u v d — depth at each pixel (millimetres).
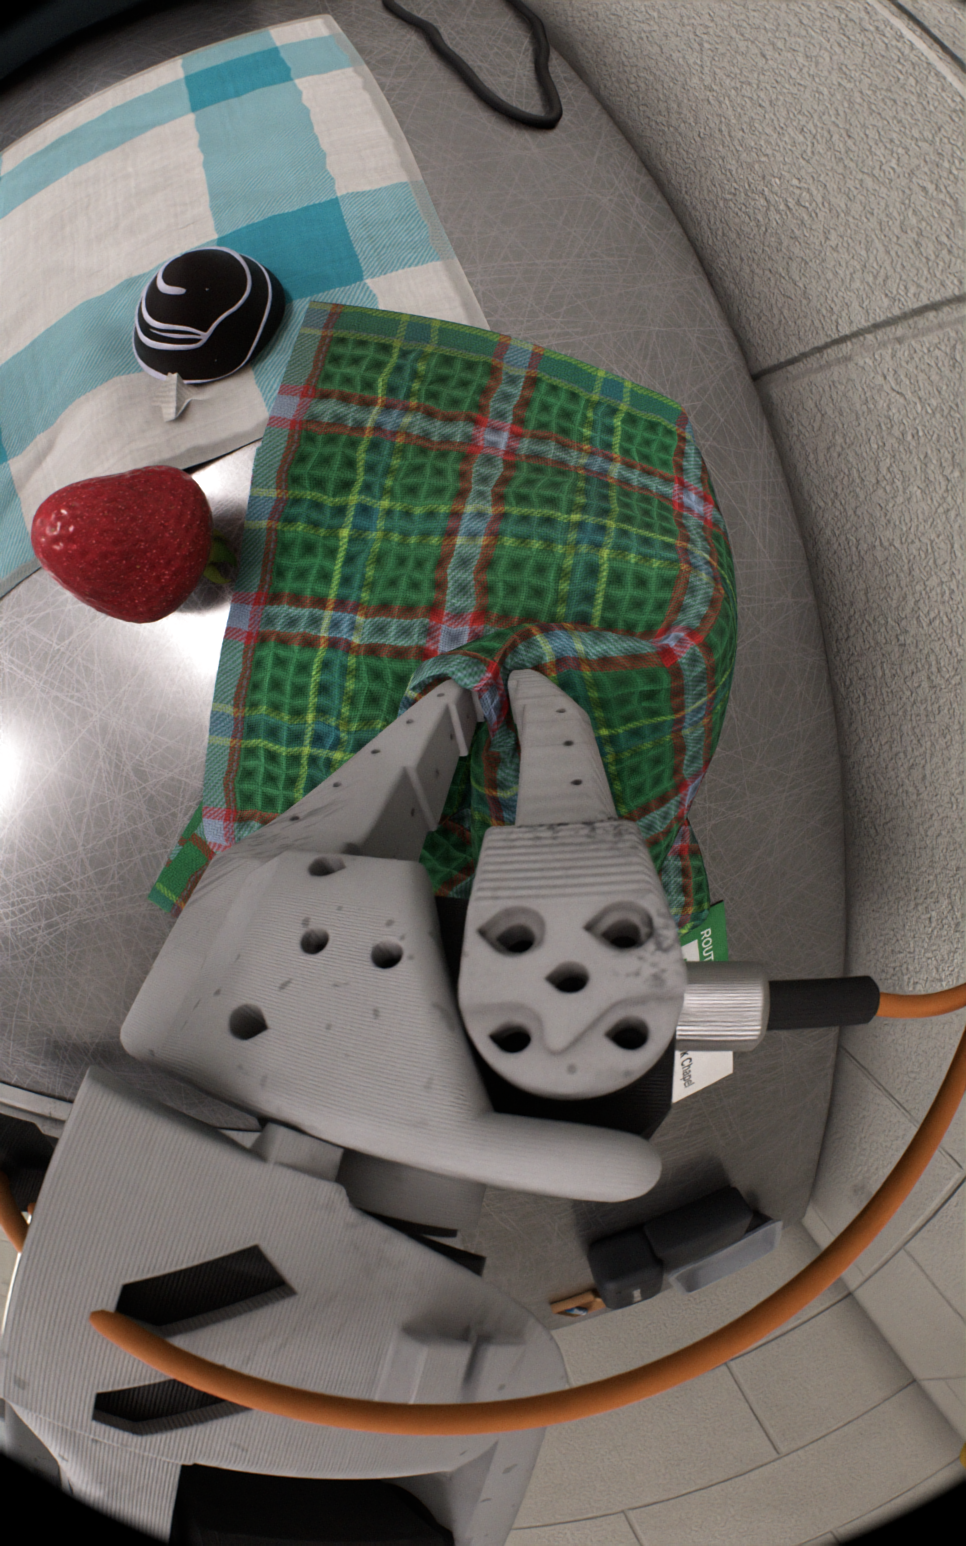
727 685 140
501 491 130
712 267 146
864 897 234
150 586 97
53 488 109
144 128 68
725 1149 271
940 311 80
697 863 170
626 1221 278
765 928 212
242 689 132
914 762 174
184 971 56
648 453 142
